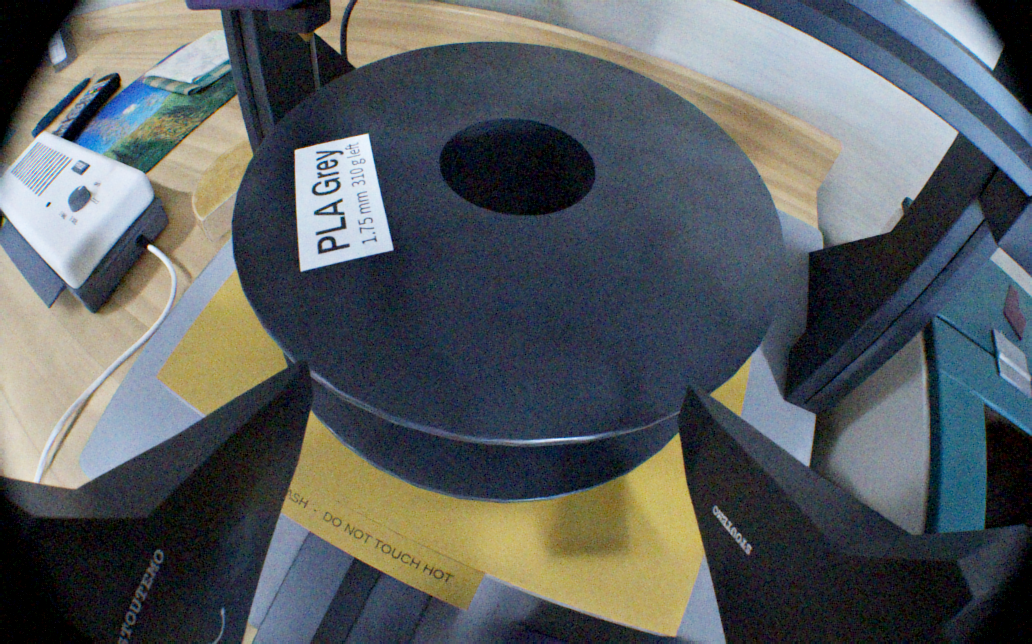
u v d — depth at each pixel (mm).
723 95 460
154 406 226
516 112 190
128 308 323
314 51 269
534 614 201
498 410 123
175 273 330
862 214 520
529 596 206
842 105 430
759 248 164
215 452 66
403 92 192
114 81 487
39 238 266
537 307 140
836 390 246
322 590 179
